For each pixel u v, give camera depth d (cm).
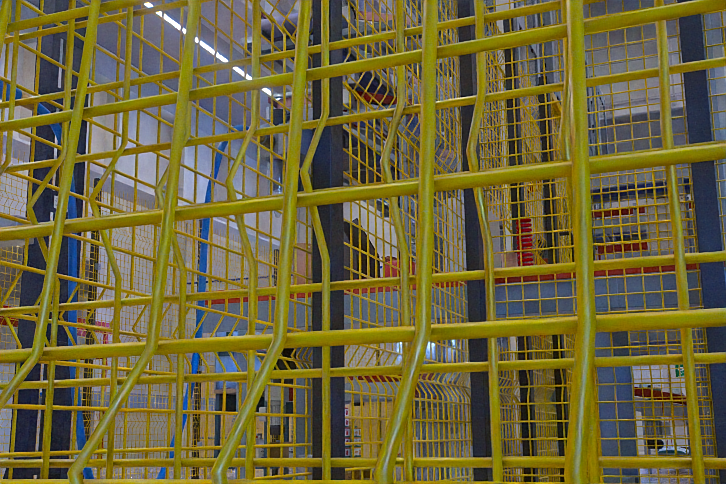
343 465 50.4
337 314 167.4
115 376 56.6
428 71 30.4
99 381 57.4
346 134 730.6
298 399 343.0
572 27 29.0
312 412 162.9
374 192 30.3
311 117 175.9
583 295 25.9
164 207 32.8
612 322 25.9
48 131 499.6
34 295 481.5
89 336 675.8
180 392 54.5
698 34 258.3
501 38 30.4
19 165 62.9
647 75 47.7
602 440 256.0
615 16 29.1
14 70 64.5
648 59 1836.4
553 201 403.1
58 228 34.5
